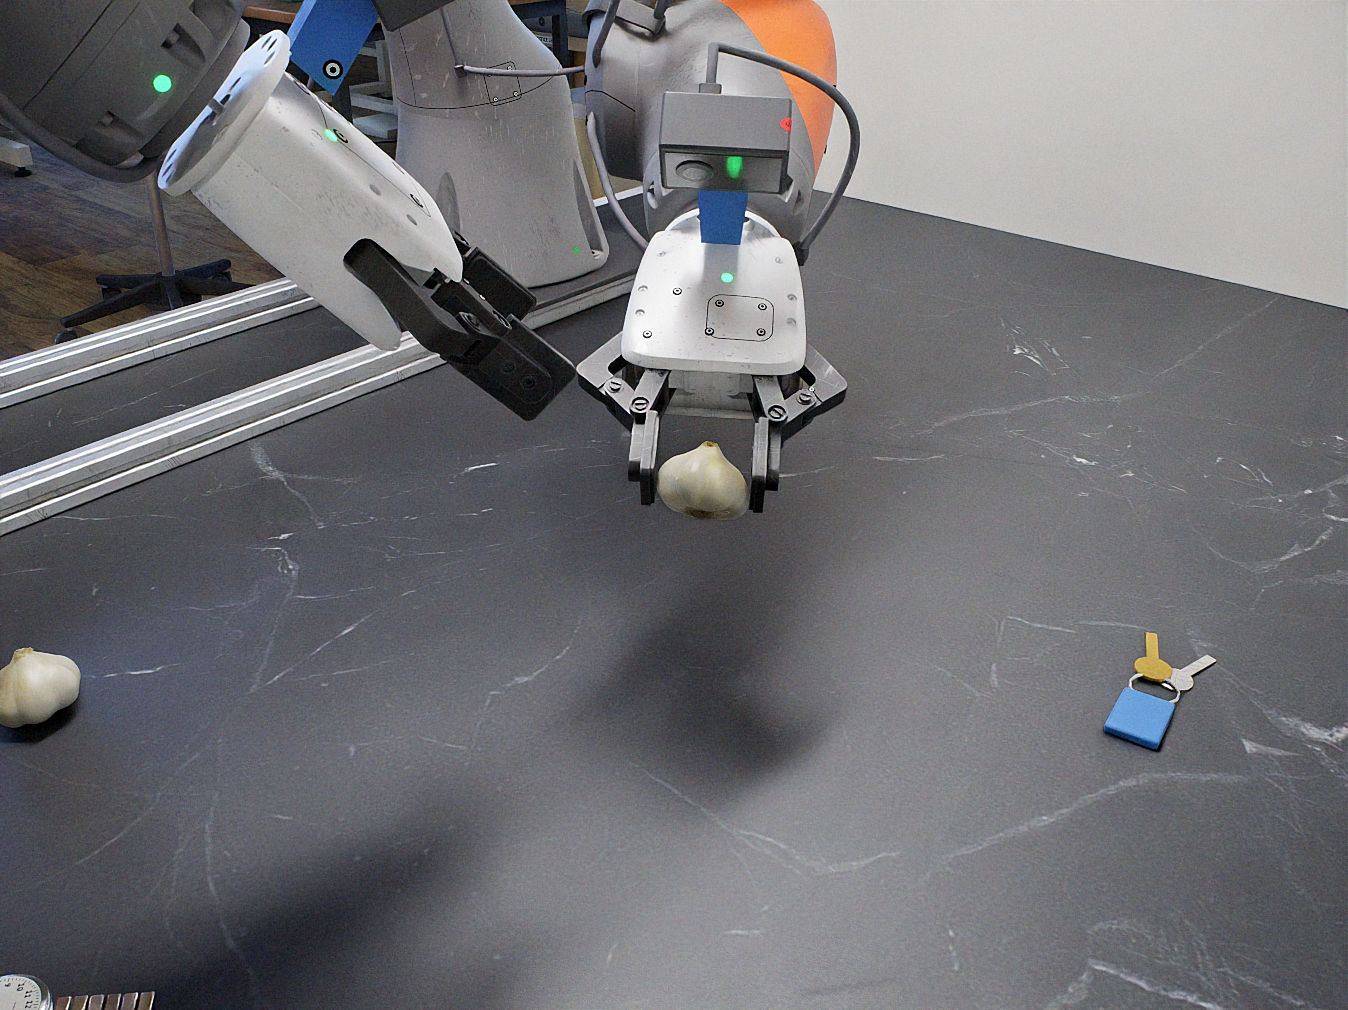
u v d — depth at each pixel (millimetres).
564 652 736
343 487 911
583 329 1198
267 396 979
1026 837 606
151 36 394
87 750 651
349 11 441
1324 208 1264
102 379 1079
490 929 551
